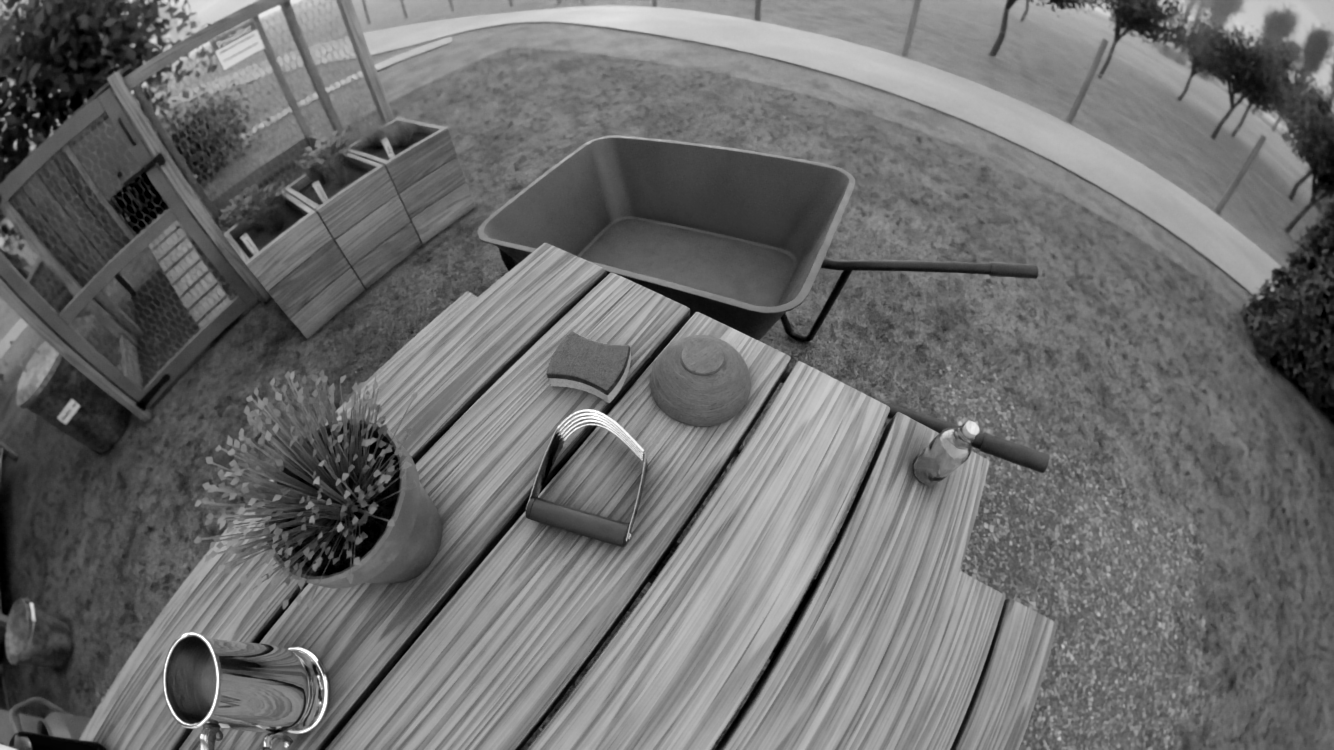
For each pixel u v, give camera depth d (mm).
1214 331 1488
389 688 339
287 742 271
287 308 1487
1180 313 1580
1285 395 1212
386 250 1782
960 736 495
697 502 450
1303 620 593
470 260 1847
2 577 819
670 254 1264
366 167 1638
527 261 673
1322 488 858
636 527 435
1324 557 679
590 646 370
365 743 305
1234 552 871
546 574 409
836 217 904
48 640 665
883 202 2021
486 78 3382
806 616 377
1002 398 1348
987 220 1960
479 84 3295
